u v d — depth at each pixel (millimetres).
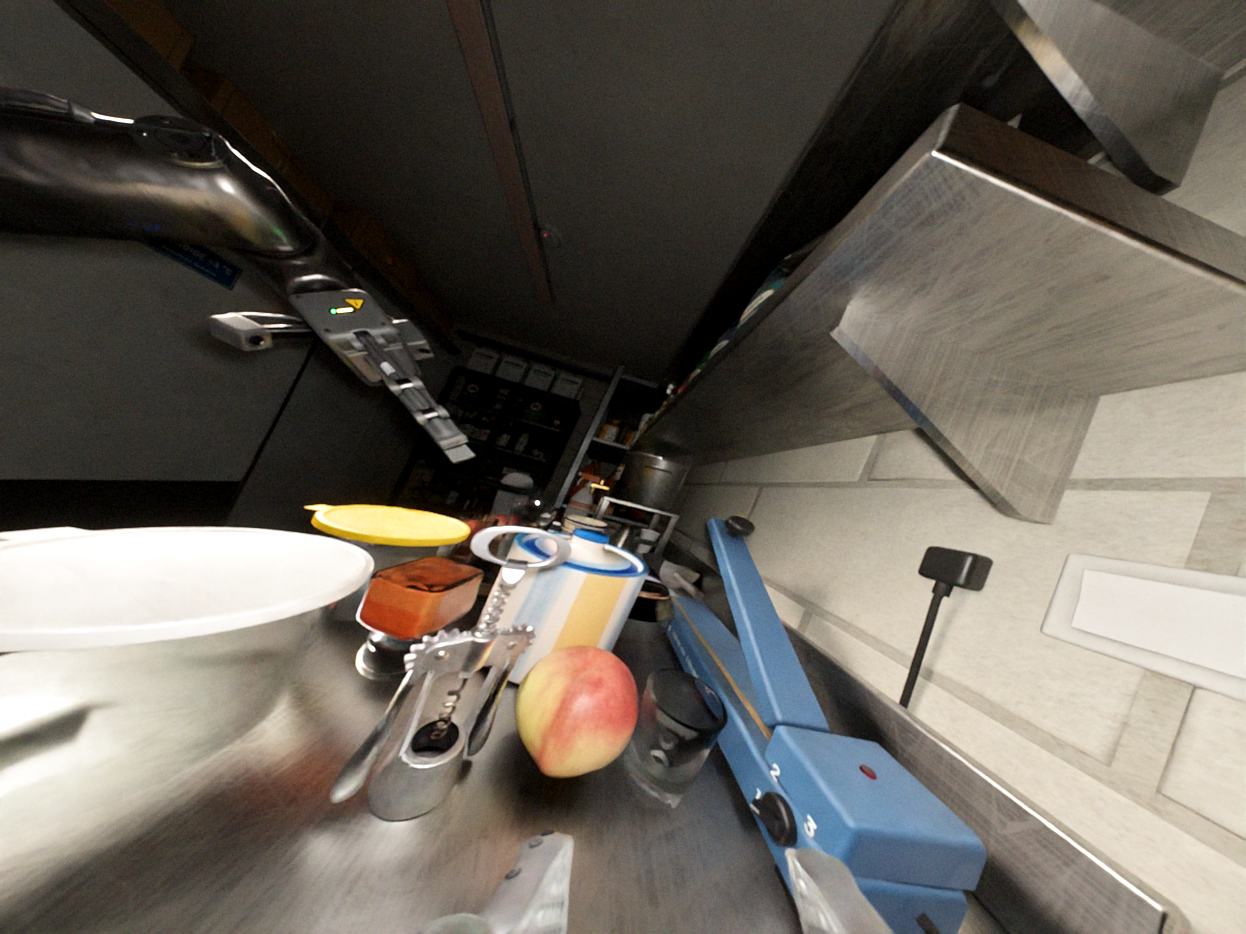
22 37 590
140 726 144
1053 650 189
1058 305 153
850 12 600
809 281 177
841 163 332
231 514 1391
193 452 1102
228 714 160
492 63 787
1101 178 116
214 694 168
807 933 63
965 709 214
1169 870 135
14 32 582
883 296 174
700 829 164
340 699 185
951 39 238
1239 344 149
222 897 102
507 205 1264
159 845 110
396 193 1354
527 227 1282
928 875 131
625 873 136
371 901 109
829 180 350
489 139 967
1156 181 218
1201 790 135
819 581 375
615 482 906
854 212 148
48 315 735
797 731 180
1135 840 144
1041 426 204
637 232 1230
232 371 1107
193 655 188
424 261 1816
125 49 699
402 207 1428
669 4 647
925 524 290
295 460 1567
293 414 1458
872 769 164
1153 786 146
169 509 1107
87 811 113
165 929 93
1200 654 143
